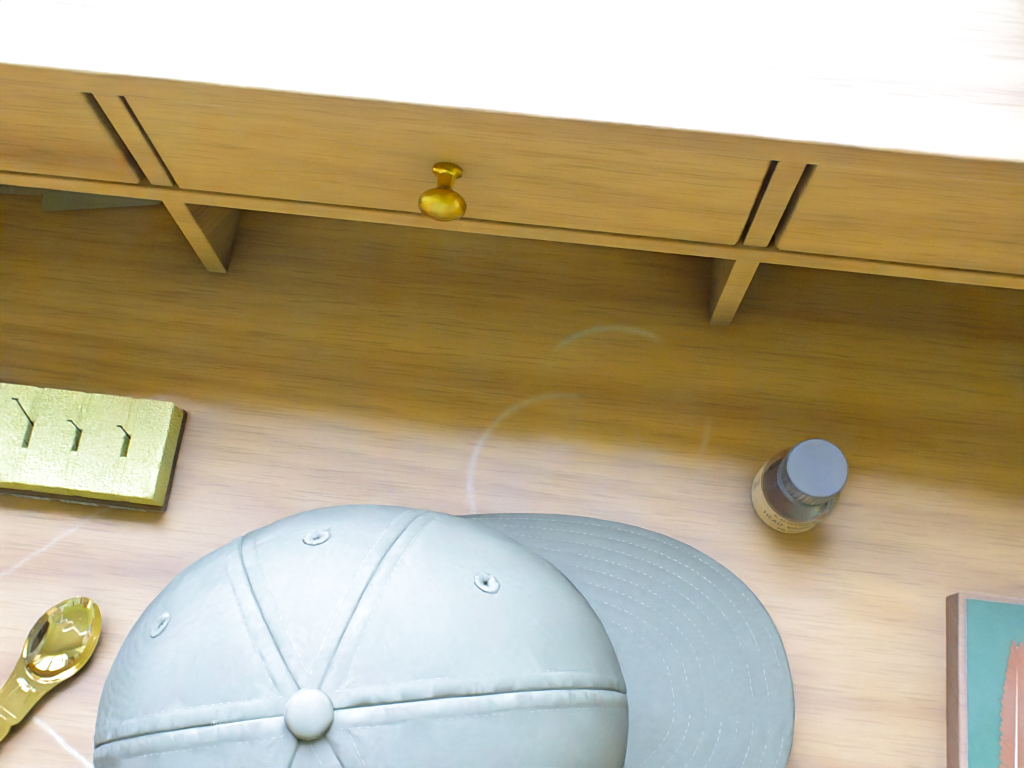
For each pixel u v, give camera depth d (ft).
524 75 1.194
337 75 1.197
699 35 1.207
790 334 1.748
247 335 1.757
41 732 1.572
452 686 1.194
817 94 1.183
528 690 1.229
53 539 1.658
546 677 1.248
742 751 1.486
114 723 1.272
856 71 1.191
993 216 1.317
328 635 1.206
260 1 1.228
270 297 1.777
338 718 1.170
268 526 1.400
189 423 1.713
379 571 1.260
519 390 1.724
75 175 1.503
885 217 1.350
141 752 1.222
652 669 1.502
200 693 1.205
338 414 1.715
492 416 1.711
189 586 1.319
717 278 1.701
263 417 1.714
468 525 1.420
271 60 1.204
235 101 1.224
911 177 1.257
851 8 1.216
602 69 1.195
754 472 1.679
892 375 1.725
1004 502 1.660
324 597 1.235
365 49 1.207
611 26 1.212
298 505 1.671
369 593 1.237
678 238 1.468
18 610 1.626
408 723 1.174
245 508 1.670
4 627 1.619
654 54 1.201
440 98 1.186
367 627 1.212
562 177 1.351
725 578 1.576
